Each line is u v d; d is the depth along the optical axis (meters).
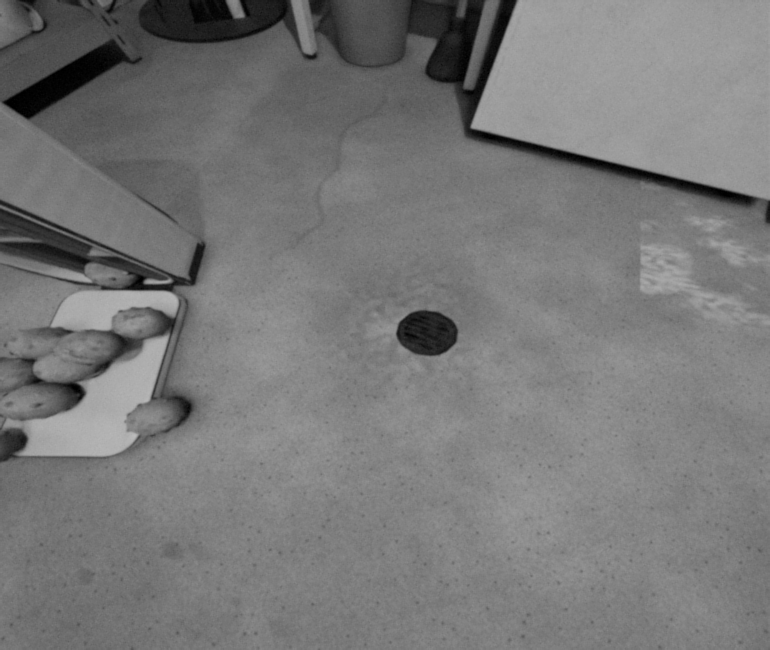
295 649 0.305
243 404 0.401
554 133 0.519
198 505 0.355
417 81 0.678
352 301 0.460
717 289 0.464
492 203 0.535
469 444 0.380
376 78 0.683
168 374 0.417
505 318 0.447
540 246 0.498
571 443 0.379
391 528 0.345
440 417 0.393
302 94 0.662
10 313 0.456
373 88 0.669
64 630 0.312
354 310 0.454
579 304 0.456
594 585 0.324
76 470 0.371
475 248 0.497
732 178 0.482
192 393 0.407
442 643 0.306
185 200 0.543
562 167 0.569
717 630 0.309
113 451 0.360
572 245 0.498
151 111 0.642
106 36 0.645
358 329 0.442
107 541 0.342
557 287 0.467
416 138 0.603
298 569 0.331
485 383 0.410
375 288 0.469
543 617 0.314
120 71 0.700
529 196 0.541
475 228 0.514
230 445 0.381
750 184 0.481
